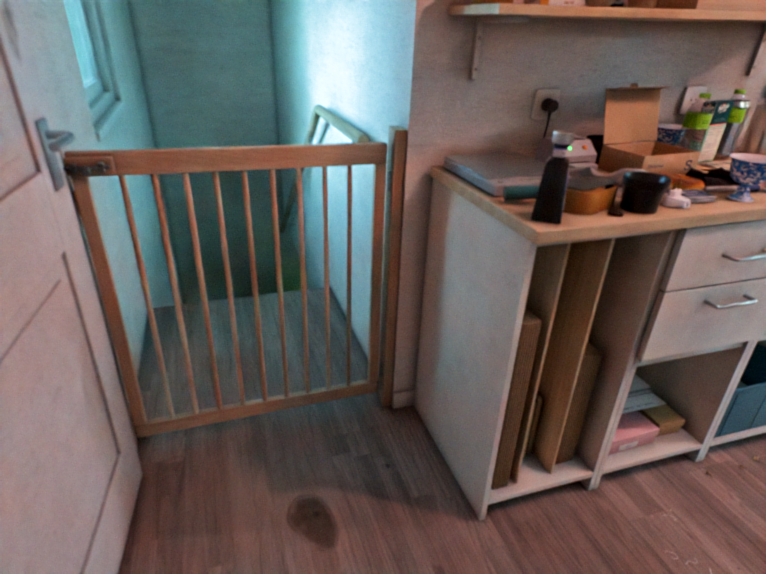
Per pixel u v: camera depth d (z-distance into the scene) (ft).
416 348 5.774
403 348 5.713
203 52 11.472
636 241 4.102
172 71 11.450
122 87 8.287
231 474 5.109
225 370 6.612
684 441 5.389
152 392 6.187
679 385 5.532
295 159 4.453
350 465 5.253
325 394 5.775
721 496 5.093
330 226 8.227
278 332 7.459
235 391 6.244
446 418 5.182
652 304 4.101
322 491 4.954
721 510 4.946
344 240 7.413
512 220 3.535
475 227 4.120
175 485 4.975
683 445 5.336
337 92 6.791
